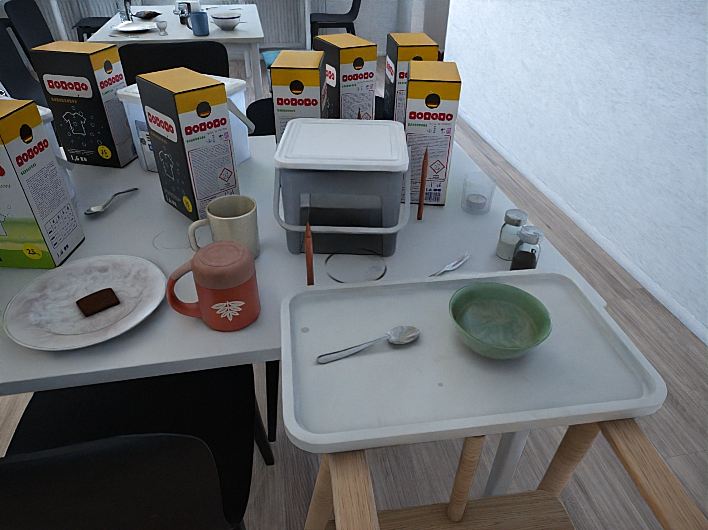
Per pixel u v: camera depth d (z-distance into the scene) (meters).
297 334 0.637
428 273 0.816
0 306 0.731
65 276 0.766
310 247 0.682
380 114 1.400
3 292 0.757
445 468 1.343
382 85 4.350
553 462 0.719
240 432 0.912
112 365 0.640
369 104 1.159
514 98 2.907
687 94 1.736
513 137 2.964
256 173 1.117
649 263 1.991
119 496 0.520
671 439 1.430
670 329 1.814
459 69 3.646
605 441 1.421
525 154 2.848
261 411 1.487
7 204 0.733
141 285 0.758
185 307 0.697
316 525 0.720
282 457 1.362
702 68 1.668
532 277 0.735
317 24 4.405
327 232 0.809
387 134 0.841
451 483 1.308
